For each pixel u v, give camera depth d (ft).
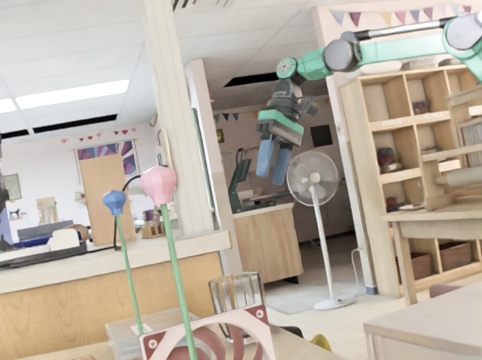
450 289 9.242
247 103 29.736
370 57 2.976
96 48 15.091
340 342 11.165
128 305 3.716
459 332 2.316
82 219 28.055
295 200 29.656
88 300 3.654
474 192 9.191
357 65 3.024
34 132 25.659
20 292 3.549
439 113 14.454
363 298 14.752
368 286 15.101
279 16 15.469
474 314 2.524
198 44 16.789
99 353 3.240
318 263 22.893
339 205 31.472
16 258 3.959
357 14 15.292
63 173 27.978
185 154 3.892
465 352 2.165
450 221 8.440
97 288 3.675
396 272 13.823
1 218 4.432
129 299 3.721
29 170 27.569
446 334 2.333
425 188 8.965
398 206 14.916
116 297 3.701
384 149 14.938
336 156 31.634
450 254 14.391
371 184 14.241
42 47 13.955
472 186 9.189
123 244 2.021
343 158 15.245
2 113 20.287
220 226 18.410
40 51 14.237
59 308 3.604
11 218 27.047
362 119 14.090
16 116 21.349
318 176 14.612
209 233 3.857
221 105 28.799
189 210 3.872
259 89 26.298
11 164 27.366
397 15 15.625
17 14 11.398
